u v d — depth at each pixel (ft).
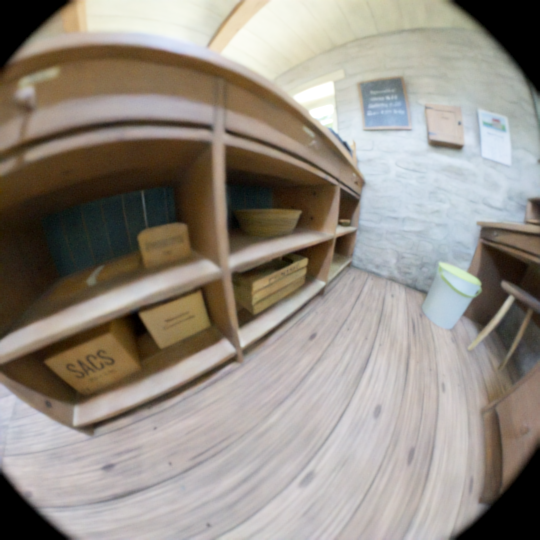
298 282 2.721
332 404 1.067
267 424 0.954
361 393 1.093
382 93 1.378
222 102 0.555
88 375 0.579
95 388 0.614
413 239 2.657
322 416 0.967
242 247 1.600
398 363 1.275
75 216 0.888
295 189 2.743
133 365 0.984
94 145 0.260
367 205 3.458
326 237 2.222
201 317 1.722
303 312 2.590
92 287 0.746
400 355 1.375
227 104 0.582
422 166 1.755
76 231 0.954
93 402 0.503
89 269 1.123
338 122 2.885
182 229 1.222
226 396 1.232
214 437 0.792
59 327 0.307
